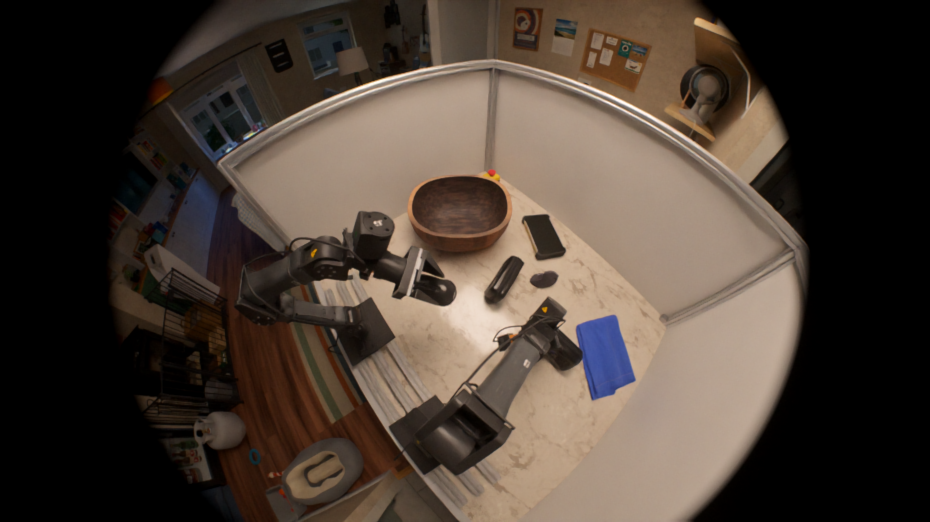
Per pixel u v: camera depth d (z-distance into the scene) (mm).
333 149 597
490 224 913
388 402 567
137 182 1088
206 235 2127
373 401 592
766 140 216
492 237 740
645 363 591
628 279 774
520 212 1006
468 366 654
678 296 578
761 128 215
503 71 699
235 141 2780
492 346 687
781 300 183
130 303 680
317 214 715
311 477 848
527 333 391
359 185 763
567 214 907
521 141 880
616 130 516
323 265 317
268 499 647
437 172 983
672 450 234
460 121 844
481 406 233
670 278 587
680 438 241
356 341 658
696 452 182
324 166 615
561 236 923
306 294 1700
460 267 856
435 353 681
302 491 738
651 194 528
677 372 414
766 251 252
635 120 446
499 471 462
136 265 932
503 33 1763
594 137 596
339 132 571
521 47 1744
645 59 982
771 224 215
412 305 776
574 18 1156
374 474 961
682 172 405
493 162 1124
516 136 884
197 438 632
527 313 743
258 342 1432
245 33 1570
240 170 421
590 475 364
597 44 1193
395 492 820
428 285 488
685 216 454
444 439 226
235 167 405
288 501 730
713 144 515
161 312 997
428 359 670
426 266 462
